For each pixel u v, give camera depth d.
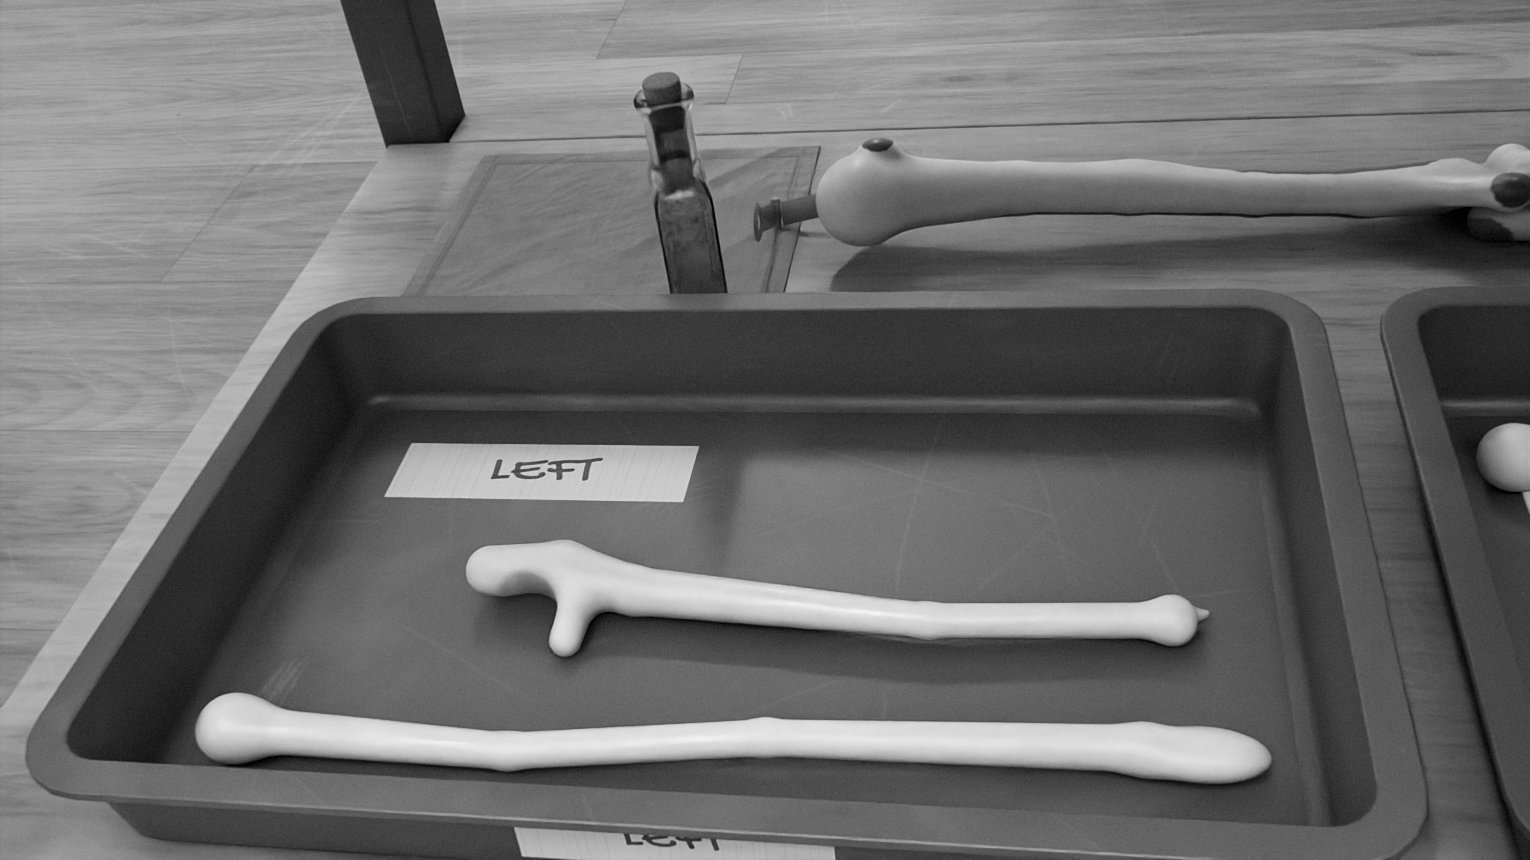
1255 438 0.592
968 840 0.411
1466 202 0.663
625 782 0.497
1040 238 0.729
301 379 0.629
